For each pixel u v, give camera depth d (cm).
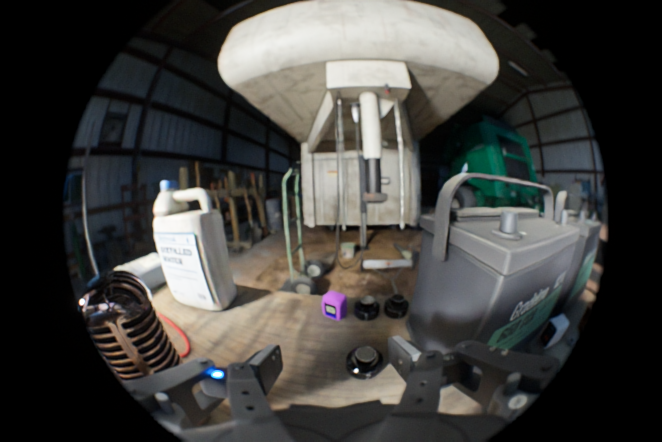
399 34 52.8
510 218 8.6
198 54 235.6
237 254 257.9
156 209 22.1
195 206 360.5
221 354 16.0
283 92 113.3
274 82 96.2
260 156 822.7
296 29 55.4
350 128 215.4
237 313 27.2
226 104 489.8
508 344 8.1
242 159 667.8
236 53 62.3
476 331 8.4
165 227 22.1
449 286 14.5
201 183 419.3
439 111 135.6
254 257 248.7
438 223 15.5
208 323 22.1
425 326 18.3
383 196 95.3
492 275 8.4
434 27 43.3
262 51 64.4
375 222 287.0
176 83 227.0
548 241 6.0
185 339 15.4
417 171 264.5
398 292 149.1
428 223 20.5
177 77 218.6
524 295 7.1
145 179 225.2
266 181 900.6
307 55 71.6
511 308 7.4
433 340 15.1
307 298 35.0
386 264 195.9
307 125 197.9
